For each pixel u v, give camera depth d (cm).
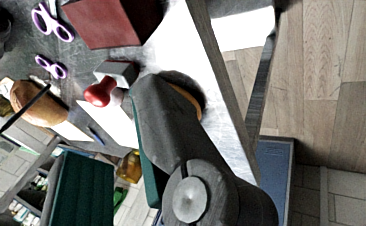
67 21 28.1
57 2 25.9
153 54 26.8
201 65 25.1
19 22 32.7
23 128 283.5
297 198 173.1
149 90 6.2
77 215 7.0
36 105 48.5
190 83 28.5
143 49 26.7
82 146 89.0
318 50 102.3
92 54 32.0
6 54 44.1
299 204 169.6
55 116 52.2
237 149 38.3
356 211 152.0
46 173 263.0
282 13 95.3
